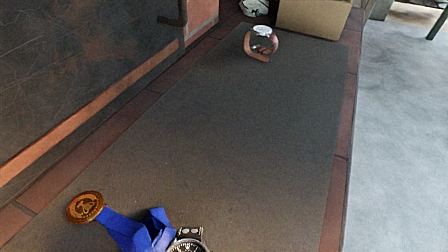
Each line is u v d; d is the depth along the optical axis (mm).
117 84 353
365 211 1124
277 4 768
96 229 251
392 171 1295
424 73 2040
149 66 408
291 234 257
